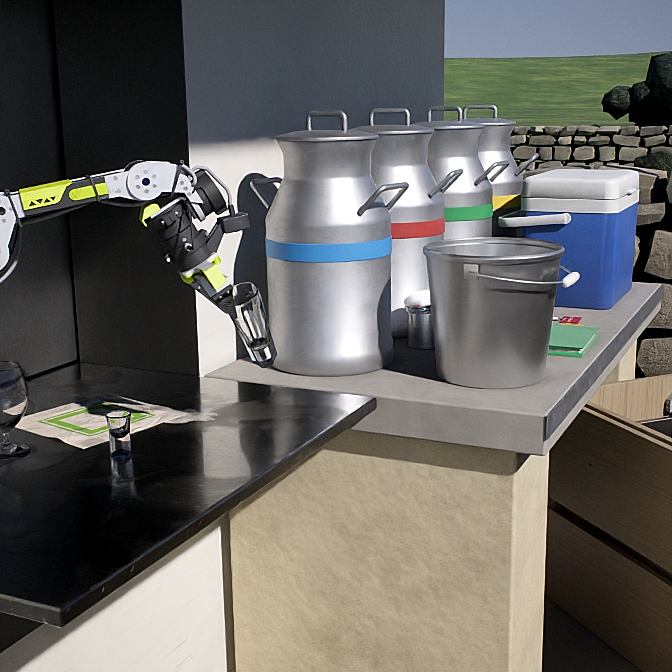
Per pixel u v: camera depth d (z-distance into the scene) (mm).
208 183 1530
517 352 1930
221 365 2161
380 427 1938
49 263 2106
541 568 2130
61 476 1531
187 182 1512
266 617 2194
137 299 2101
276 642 2197
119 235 2086
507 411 1821
